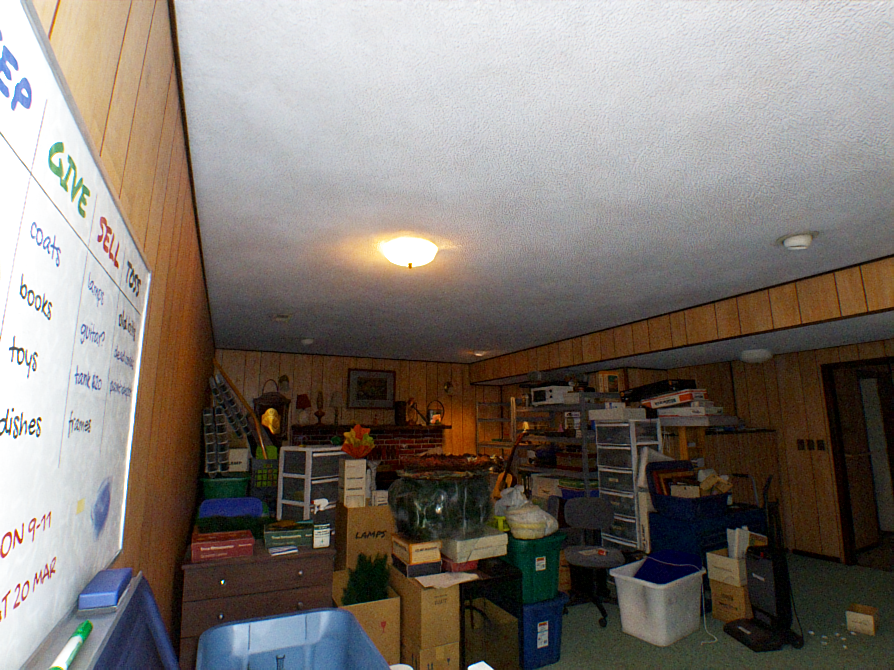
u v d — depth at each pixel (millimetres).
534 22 1023
